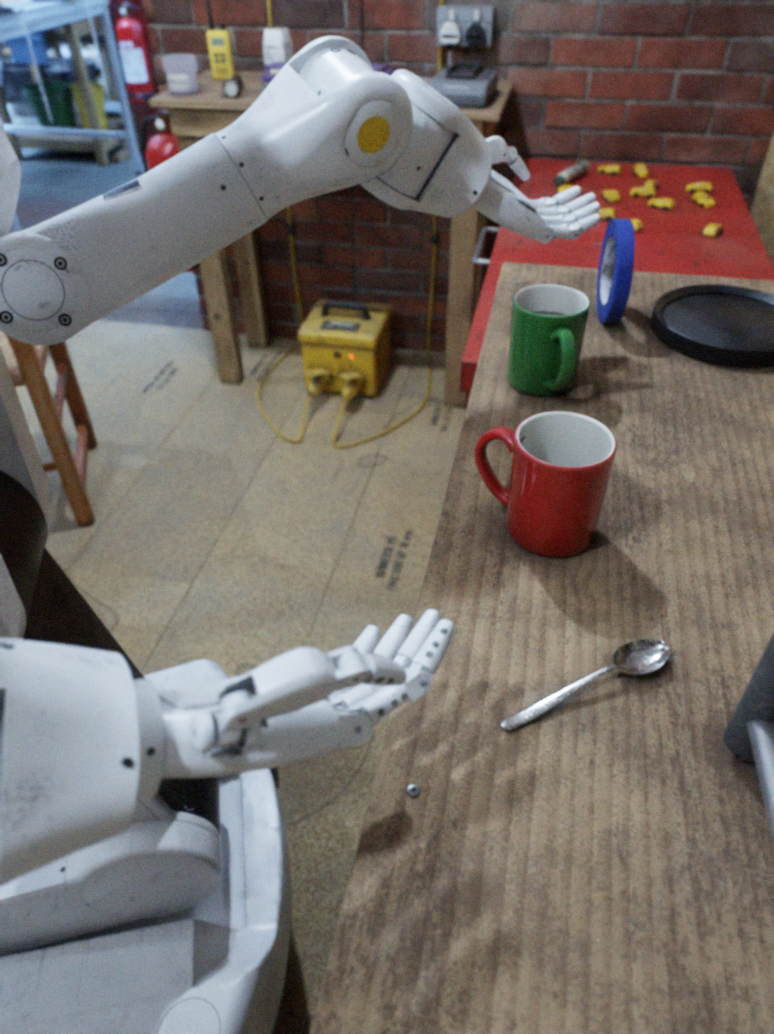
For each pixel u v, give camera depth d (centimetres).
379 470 212.8
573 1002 37.9
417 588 177.3
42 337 61.3
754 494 68.6
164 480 210.1
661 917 40.9
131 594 176.7
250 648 164.0
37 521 65.3
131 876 79.8
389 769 47.8
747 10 187.8
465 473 71.4
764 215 200.7
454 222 200.6
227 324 235.3
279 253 254.4
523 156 219.8
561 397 81.6
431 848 43.9
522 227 76.8
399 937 40.3
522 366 80.2
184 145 202.7
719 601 58.6
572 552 62.0
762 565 61.6
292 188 63.1
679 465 72.1
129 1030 77.6
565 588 59.8
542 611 57.9
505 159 80.9
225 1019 78.3
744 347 86.5
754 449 73.9
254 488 207.0
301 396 243.5
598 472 56.9
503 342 91.4
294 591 177.0
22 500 63.8
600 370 86.0
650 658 54.0
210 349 268.4
